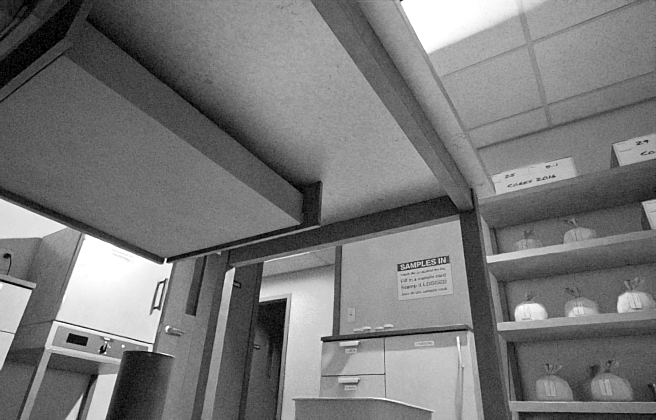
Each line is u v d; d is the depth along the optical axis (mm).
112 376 2921
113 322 2418
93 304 2344
